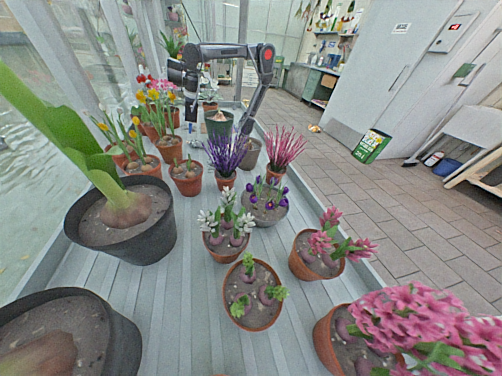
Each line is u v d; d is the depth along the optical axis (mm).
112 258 390
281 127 3115
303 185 611
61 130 168
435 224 1591
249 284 294
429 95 1826
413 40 1765
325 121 3200
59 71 539
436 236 1478
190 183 504
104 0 882
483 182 1853
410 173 2291
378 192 1884
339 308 285
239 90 1380
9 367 148
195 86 583
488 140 1807
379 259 1249
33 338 185
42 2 439
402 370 173
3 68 136
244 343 302
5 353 167
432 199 1890
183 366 274
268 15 4696
